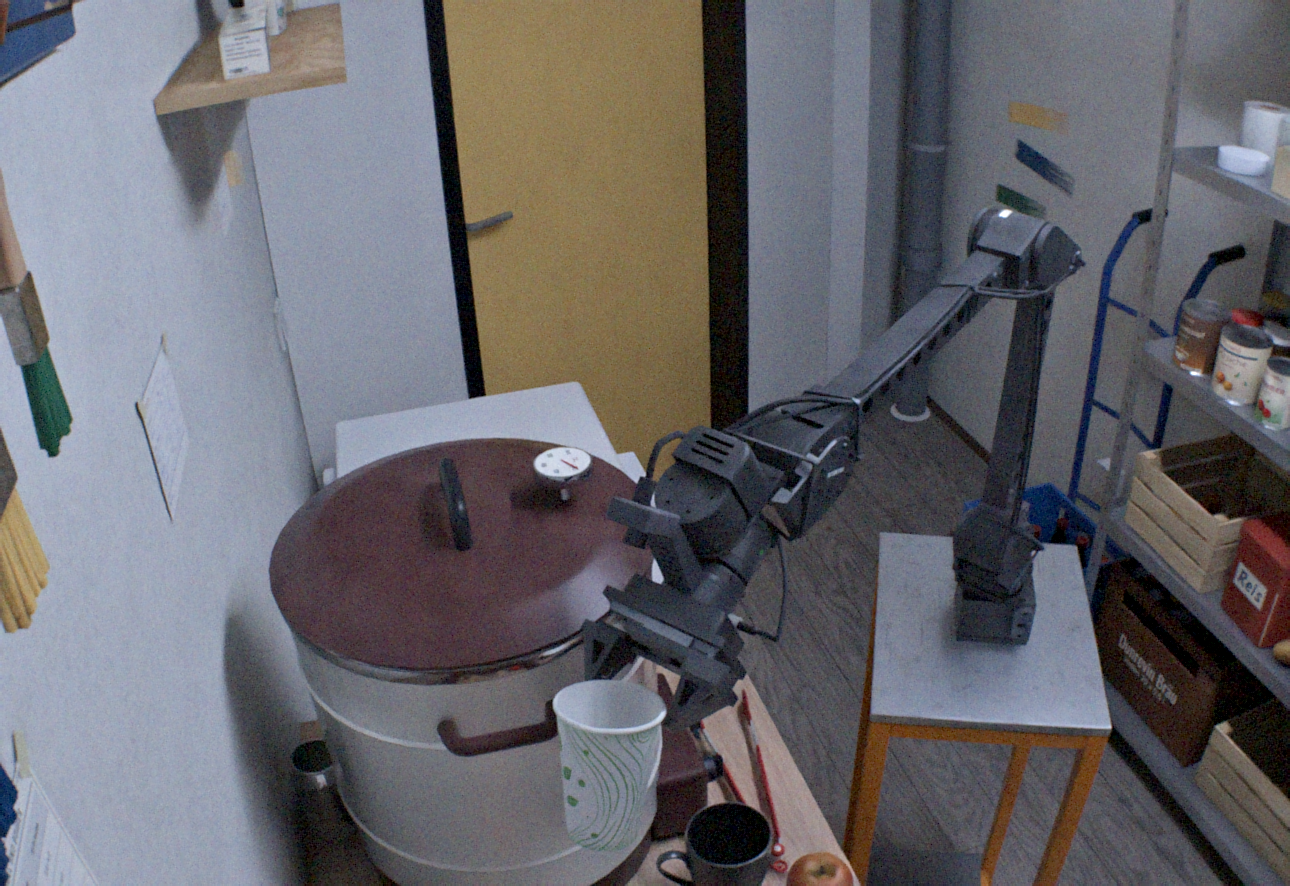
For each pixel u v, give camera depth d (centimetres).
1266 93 191.0
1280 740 206.5
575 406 203.3
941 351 356.4
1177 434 243.2
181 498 89.0
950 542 152.4
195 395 103.2
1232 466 214.8
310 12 151.6
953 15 303.3
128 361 77.3
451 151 217.9
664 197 287.7
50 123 62.1
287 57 111.0
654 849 112.4
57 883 42.6
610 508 71.7
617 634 79.7
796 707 248.8
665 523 71.3
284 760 114.5
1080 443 255.1
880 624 137.8
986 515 123.6
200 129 127.9
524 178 249.6
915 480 331.3
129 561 68.6
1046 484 264.6
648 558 92.3
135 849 55.7
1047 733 120.5
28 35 52.8
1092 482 276.2
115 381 72.5
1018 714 121.4
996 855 183.1
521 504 96.5
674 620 76.0
